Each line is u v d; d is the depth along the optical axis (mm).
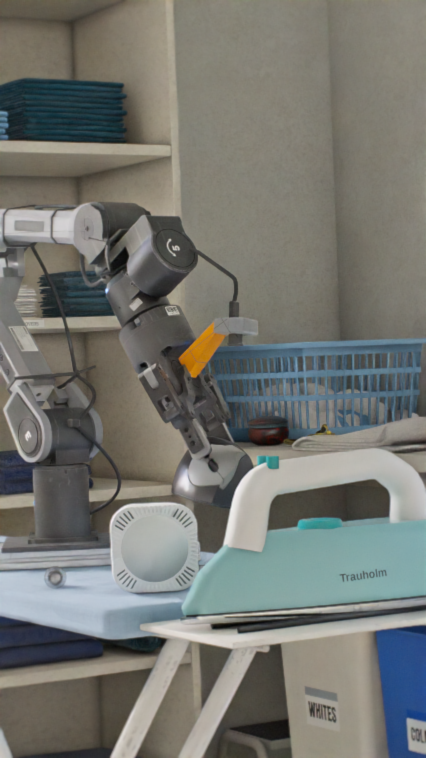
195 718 4014
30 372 2219
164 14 4004
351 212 4689
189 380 2021
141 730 1971
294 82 4691
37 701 4305
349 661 3851
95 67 4279
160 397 1981
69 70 4366
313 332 4711
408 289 4503
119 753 1998
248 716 4599
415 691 3667
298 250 4691
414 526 1796
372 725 3832
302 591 1729
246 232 4613
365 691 3827
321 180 4728
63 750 4337
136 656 3985
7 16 4270
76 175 4334
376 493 4646
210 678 4546
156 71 4043
